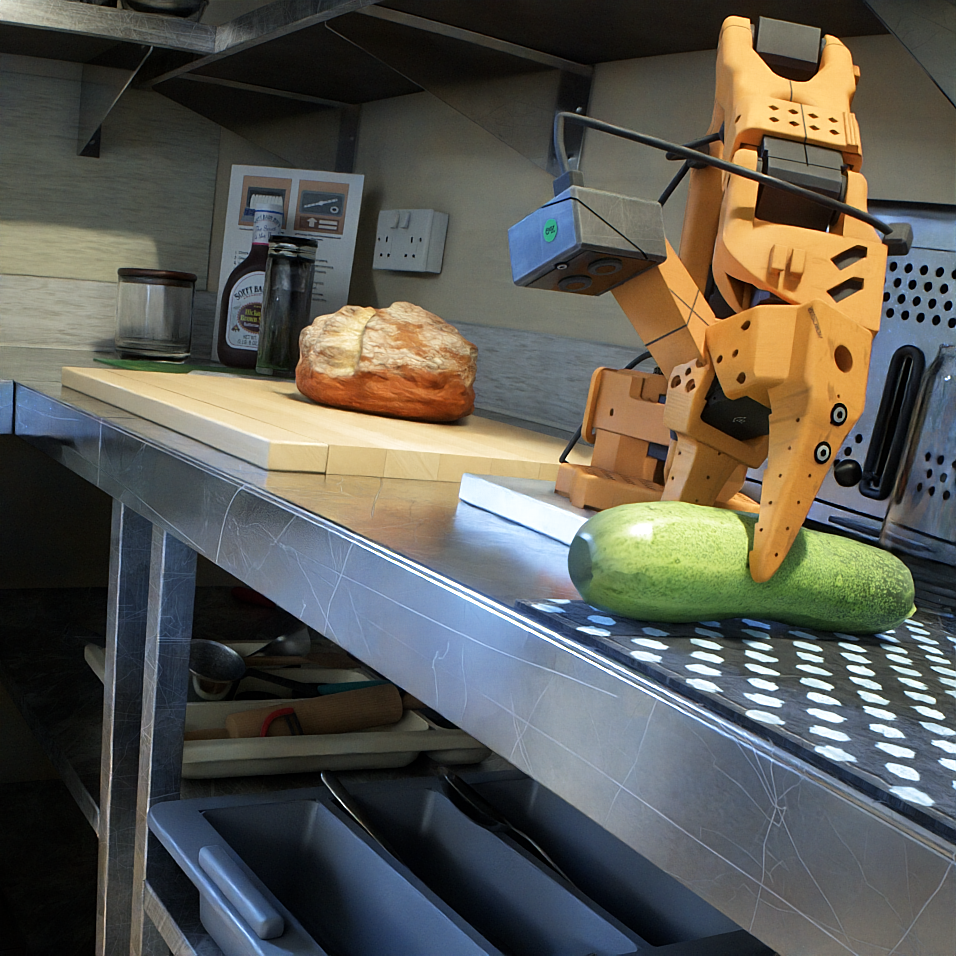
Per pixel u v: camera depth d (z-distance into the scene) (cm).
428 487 66.9
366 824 91.2
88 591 180.5
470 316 142.8
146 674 90.4
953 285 57.3
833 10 78.3
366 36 105.3
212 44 122.5
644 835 35.8
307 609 55.5
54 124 148.7
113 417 83.3
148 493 74.8
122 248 162.1
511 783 100.9
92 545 184.8
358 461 67.2
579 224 35.4
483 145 134.1
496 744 42.5
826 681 36.9
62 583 185.8
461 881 94.2
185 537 69.5
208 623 170.9
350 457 66.9
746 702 33.0
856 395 36.3
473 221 138.8
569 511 54.4
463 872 93.8
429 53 108.7
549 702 39.3
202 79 149.8
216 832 84.3
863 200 37.2
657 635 39.1
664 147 37.1
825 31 84.1
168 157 157.6
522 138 117.7
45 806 187.5
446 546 50.1
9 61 141.8
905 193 83.9
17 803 187.3
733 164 36.8
